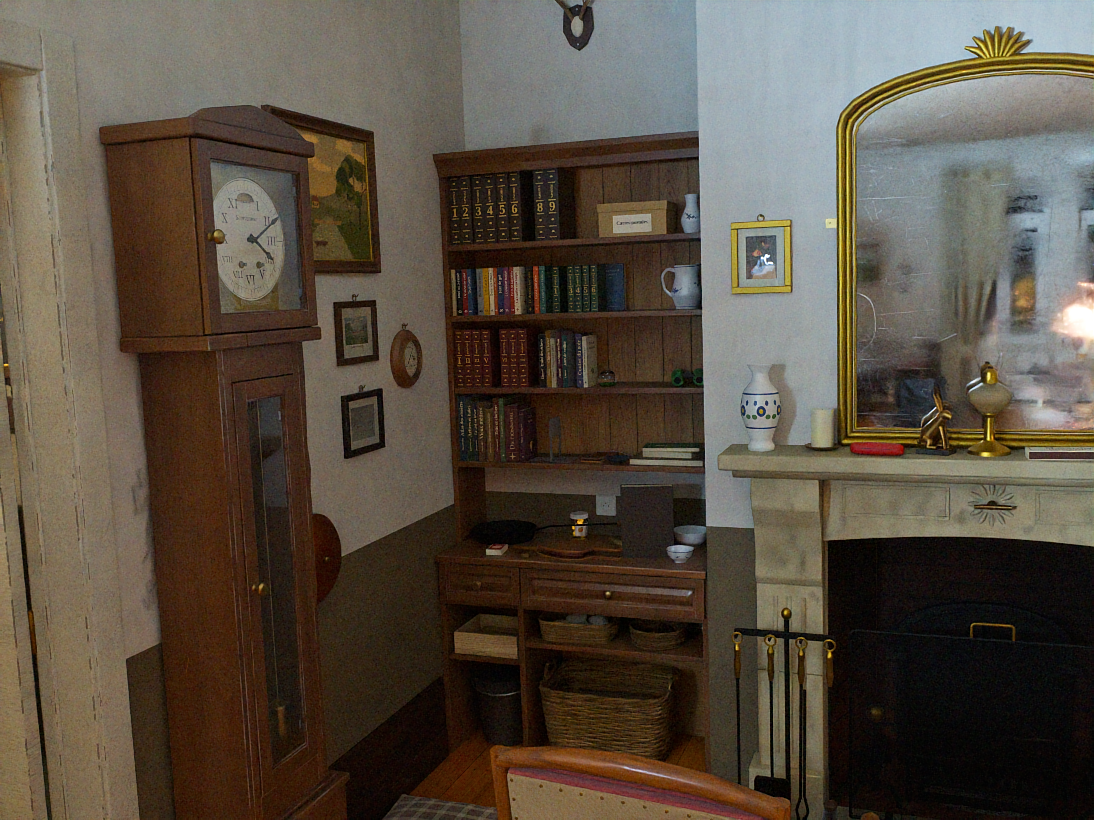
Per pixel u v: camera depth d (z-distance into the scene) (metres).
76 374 2.290
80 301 2.299
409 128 3.762
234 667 2.472
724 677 3.629
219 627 2.473
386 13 3.600
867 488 3.294
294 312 2.625
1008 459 3.026
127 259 2.375
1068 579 3.610
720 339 3.491
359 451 3.414
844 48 3.246
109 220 2.400
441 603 4.012
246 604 2.489
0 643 2.376
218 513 2.434
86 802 2.403
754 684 3.595
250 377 2.498
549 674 4.089
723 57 3.377
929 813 3.469
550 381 3.945
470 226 3.975
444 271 4.017
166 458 2.467
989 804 3.259
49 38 2.214
